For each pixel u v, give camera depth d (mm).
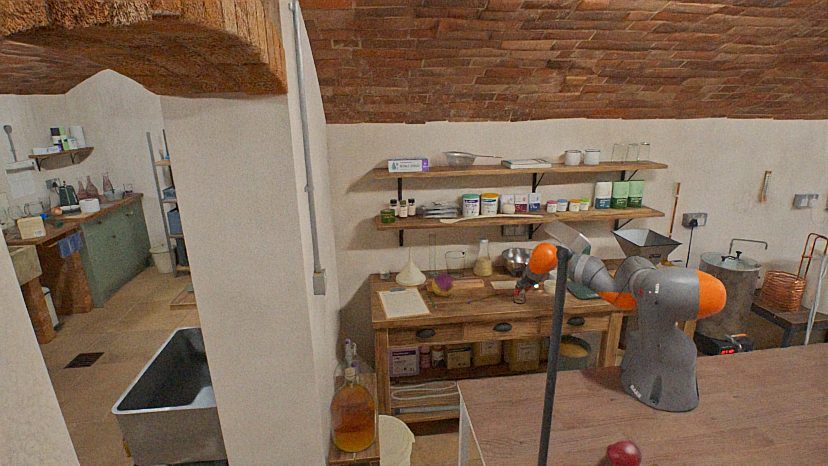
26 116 3878
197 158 1168
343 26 1611
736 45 1908
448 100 2219
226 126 1152
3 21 224
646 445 1189
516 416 1315
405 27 1647
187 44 747
